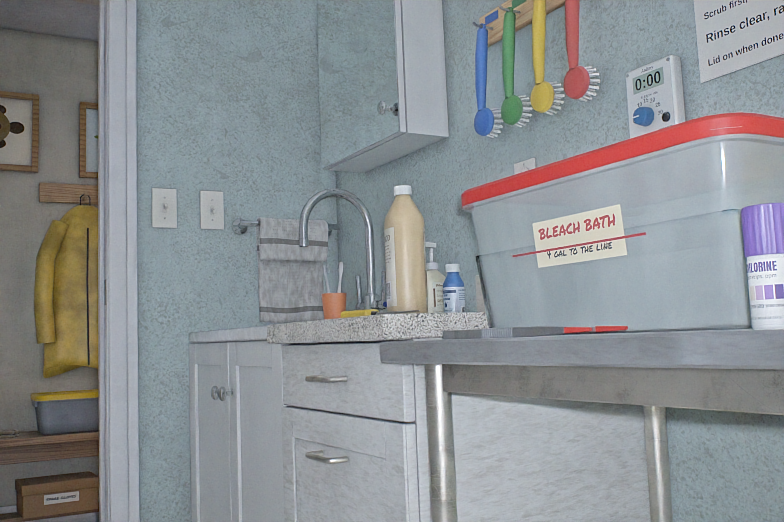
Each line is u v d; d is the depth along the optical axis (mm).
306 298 2426
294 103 2535
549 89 1587
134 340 2197
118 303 2194
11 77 3684
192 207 2337
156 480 2203
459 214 1961
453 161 1987
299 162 2522
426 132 1973
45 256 3548
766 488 1220
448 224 2002
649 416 1301
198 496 2114
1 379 3529
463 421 1211
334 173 2579
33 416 3576
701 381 716
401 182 2210
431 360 1020
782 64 1209
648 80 1405
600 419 1346
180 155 2336
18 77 3699
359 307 2146
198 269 2326
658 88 1386
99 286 2230
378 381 1235
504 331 956
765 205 669
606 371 819
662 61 1379
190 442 2171
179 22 2378
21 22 3628
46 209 3698
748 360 620
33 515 3277
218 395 1856
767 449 1220
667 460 1293
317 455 1339
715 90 1314
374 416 1245
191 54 2385
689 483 1347
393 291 1479
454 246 1977
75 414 3397
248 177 2432
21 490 3267
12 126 3660
